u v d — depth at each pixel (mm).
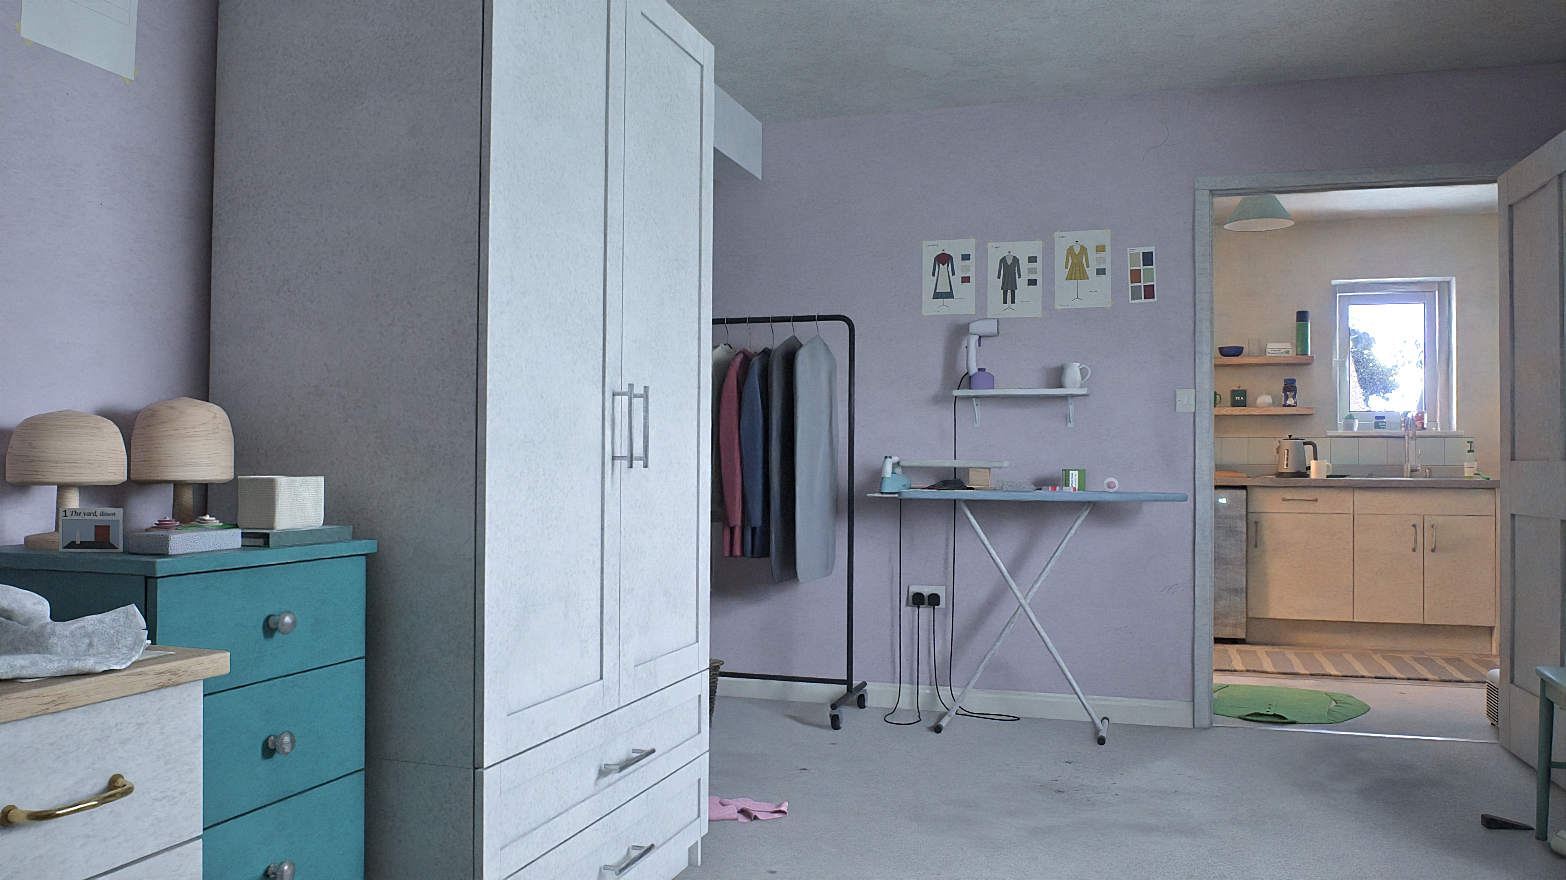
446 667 1898
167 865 1316
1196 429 4332
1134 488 4410
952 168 4642
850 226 4765
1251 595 6304
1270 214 5445
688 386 2719
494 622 1907
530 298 2032
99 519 1579
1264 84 4293
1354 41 3850
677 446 2658
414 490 1923
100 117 1855
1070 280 4494
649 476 2511
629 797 2397
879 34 3854
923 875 2758
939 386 4642
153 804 1298
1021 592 4530
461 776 1887
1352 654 5918
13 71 1707
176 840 1329
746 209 4902
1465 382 6462
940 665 4620
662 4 2550
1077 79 4286
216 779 1582
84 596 1524
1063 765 3775
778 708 4636
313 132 1999
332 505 1972
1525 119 4027
